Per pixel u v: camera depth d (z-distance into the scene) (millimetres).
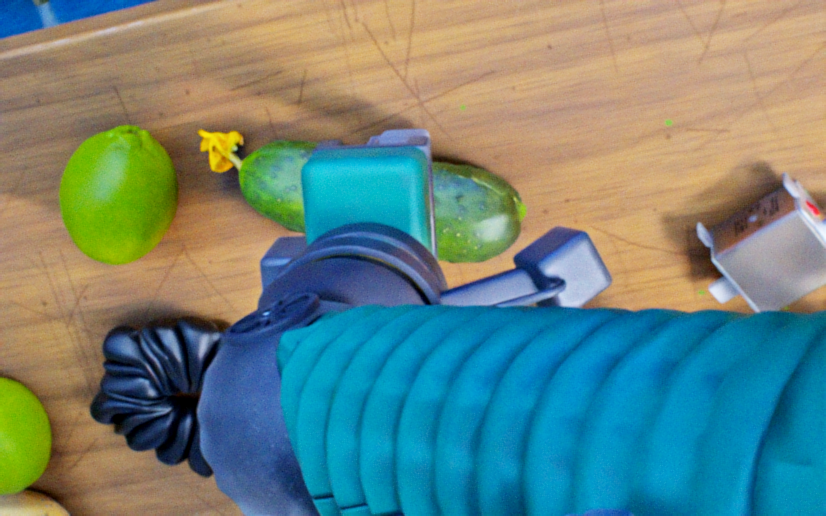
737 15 609
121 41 662
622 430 249
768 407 222
